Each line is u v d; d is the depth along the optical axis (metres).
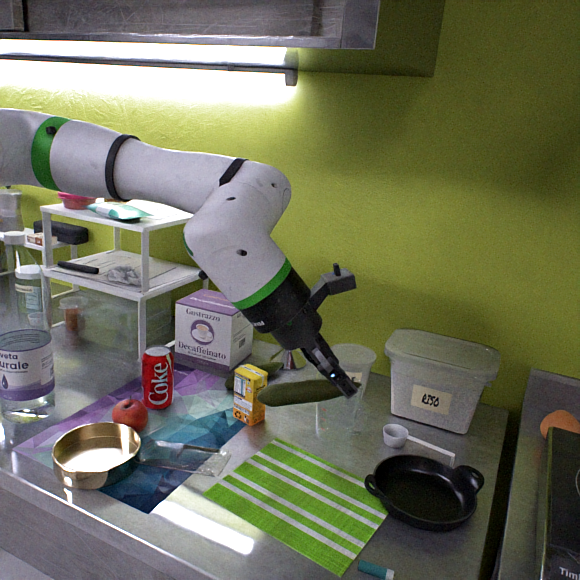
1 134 0.801
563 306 1.075
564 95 0.985
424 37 0.948
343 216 1.237
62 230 1.569
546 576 0.619
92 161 0.835
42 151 0.845
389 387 1.229
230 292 0.731
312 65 1.031
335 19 0.801
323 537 0.771
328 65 1.004
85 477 0.817
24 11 1.040
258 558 0.728
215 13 0.863
